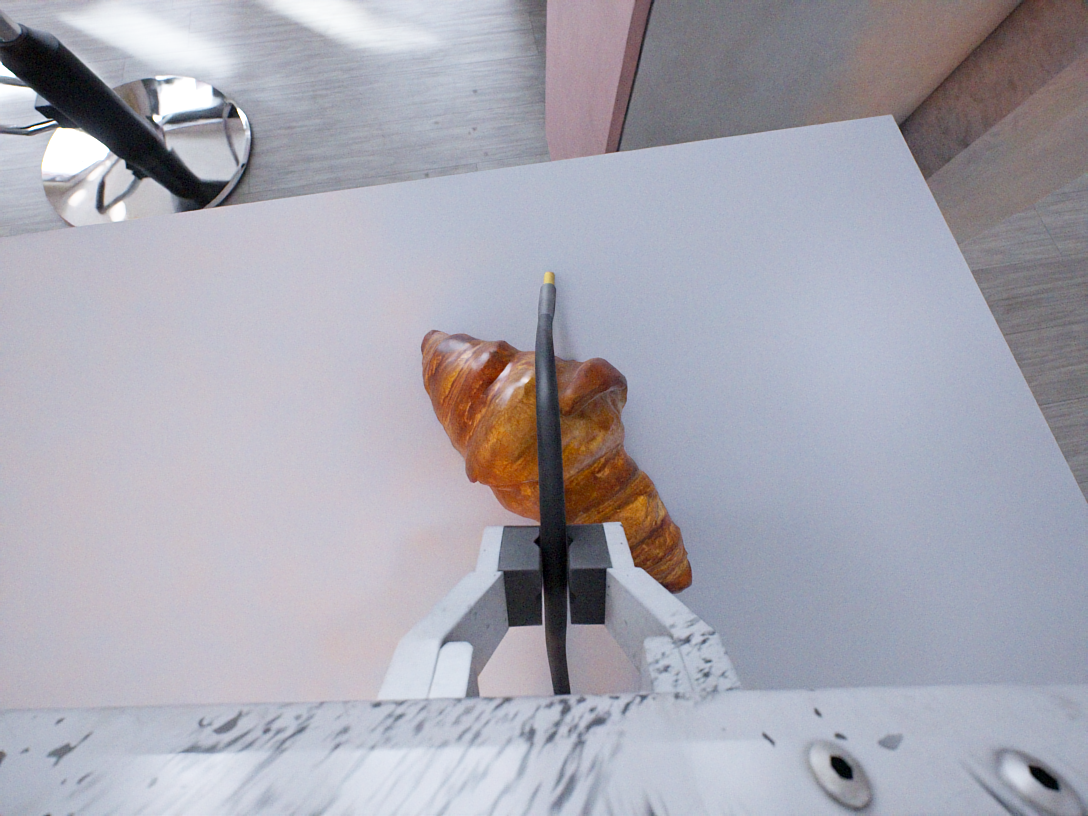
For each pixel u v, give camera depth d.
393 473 0.179
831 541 0.173
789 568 0.170
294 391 0.188
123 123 0.971
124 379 0.188
